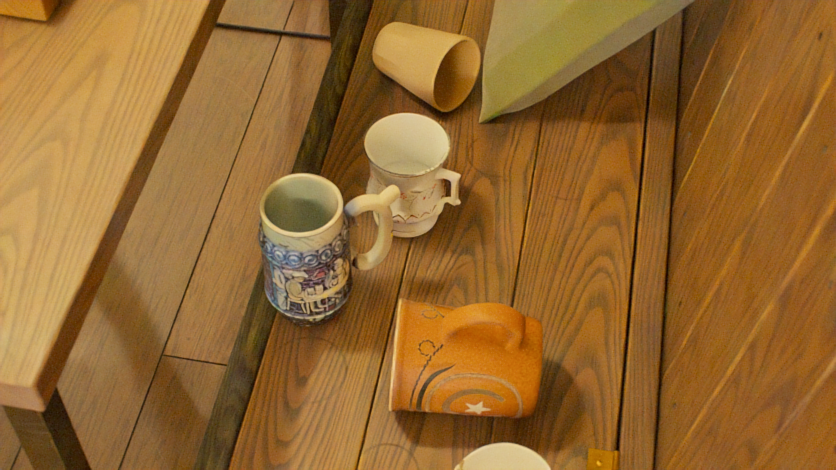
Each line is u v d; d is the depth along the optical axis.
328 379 1.105
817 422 0.678
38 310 0.782
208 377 1.633
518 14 1.289
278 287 1.090
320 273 1.068
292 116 1.942
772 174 0.887
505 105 1.288
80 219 0.830
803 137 0.829
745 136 1.005
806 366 0.717
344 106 1.324
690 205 1.158
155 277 1.737
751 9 1.080
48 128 0.883
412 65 1.281
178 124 1.928
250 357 1.118
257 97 1.968
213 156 1.886
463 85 1.331
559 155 1.282
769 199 0.880
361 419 1.079
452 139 1.295
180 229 1.793
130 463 1.551
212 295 1.719
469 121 1.312
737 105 1.051
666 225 1.224
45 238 0.819
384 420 1.079
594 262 1.193
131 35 0.947
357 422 1.077
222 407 1.085
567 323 1.147
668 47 1.390
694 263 1.084
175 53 0.935
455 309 1.011
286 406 1.086
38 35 0.946
